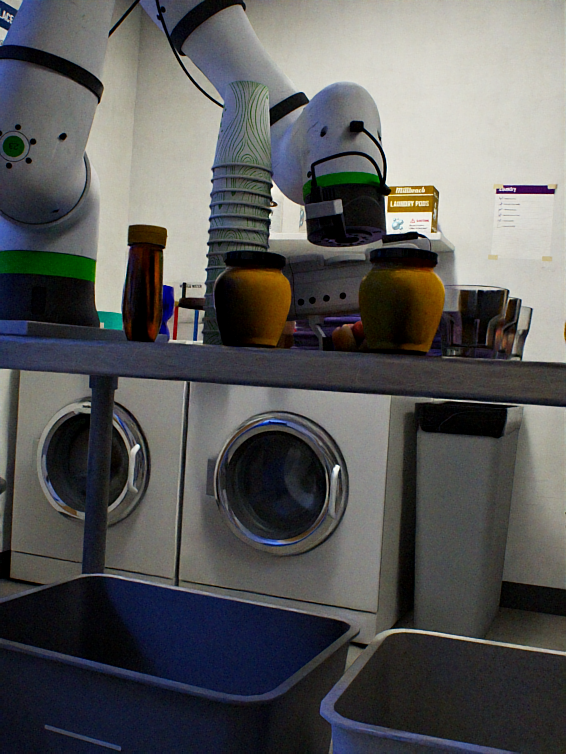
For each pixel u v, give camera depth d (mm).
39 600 1324
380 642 1171
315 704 1119
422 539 2643
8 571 3097
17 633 1273
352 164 991
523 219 3089
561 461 3024
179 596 1383
